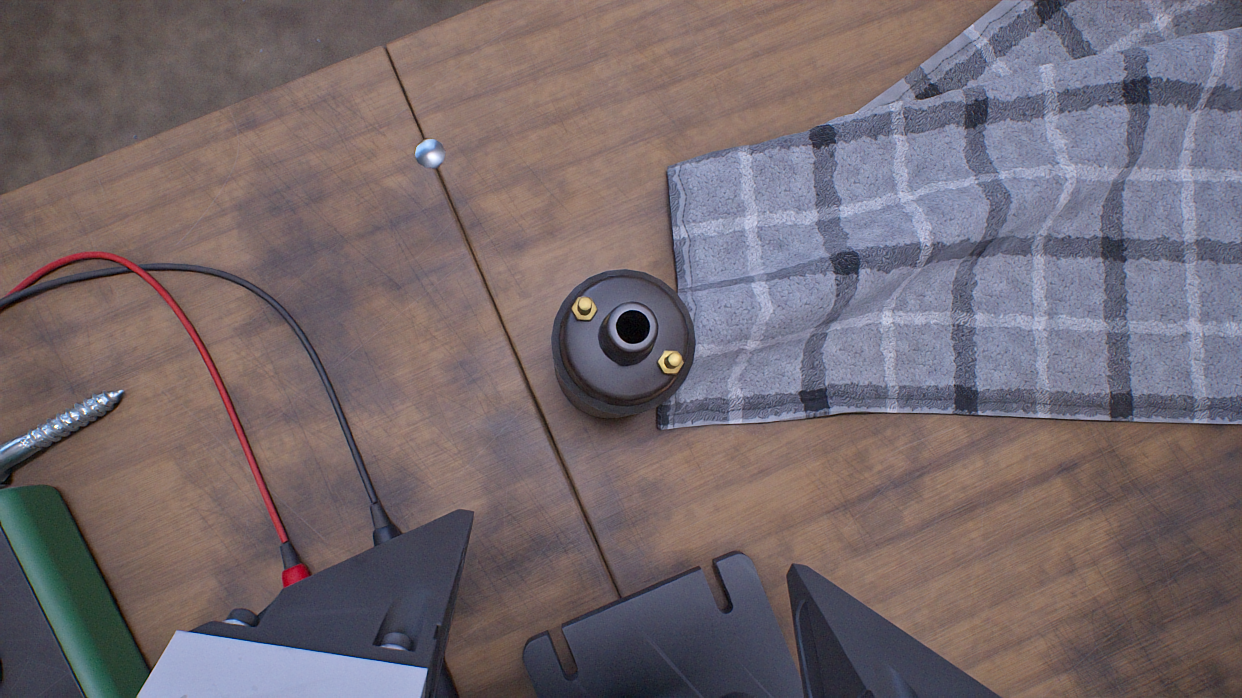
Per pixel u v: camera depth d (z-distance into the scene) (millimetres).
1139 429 403
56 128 1312
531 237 403
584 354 277
